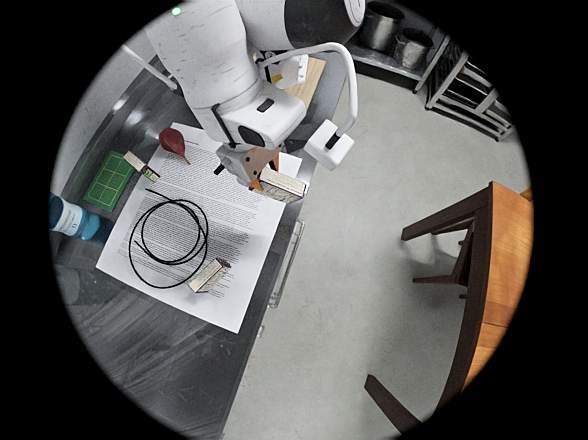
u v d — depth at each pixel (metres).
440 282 1.081
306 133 0.205
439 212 1.084
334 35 0.174
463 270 0.969
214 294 0.508
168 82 0.214
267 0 0.159
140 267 0.521
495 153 1.696
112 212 0.562
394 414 0.809
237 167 0.277
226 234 0.550
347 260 1.409
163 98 0.680
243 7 0.173
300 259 1.405
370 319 1.306
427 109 1.786
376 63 1.709
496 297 0.616
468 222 1.096
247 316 0.497
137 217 0.558
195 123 0.649
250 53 0.217
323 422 1.127
